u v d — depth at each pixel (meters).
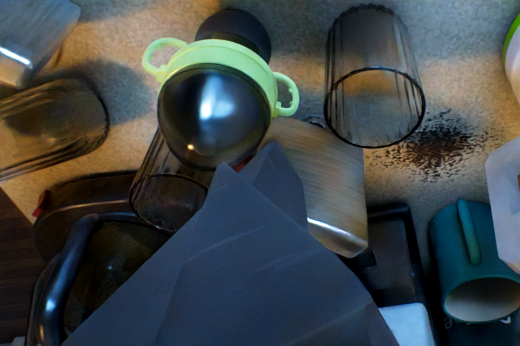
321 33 0.403
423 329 0.419
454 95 0.443
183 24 0.397
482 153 0.487
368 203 0.530
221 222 0.061
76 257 0.384
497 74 0.430
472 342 0.515
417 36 0.406
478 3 0.388
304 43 0.409
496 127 0.467
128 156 0.484
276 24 0.398
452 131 0.469
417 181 0.510
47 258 0.515
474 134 0.472
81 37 0.403
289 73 0.427
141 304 0.050
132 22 0.395
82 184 0.485
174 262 0.057
